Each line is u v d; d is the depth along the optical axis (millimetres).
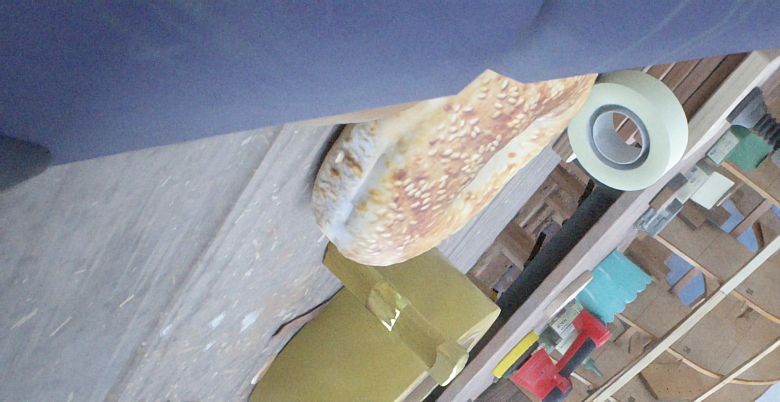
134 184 221
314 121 193
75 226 213
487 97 286
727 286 4340
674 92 562
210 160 243
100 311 259
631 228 2801
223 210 279
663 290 4919
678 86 560
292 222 329
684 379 5320
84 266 231
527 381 2809
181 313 311
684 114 532
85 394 296
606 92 526
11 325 223
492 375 3036
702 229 4554
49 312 234
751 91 561
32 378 255
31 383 257
